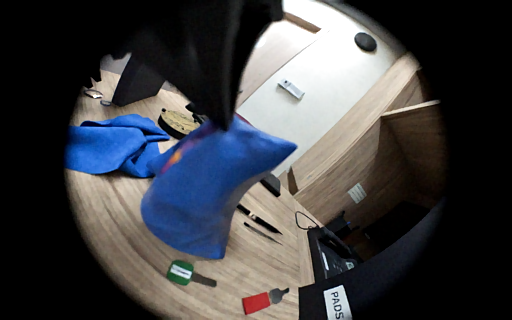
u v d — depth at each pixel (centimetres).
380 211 41.6
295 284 13.0
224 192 8.4
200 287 6.8
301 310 8.5
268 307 7.9
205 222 7.9
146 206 6.4
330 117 90.4
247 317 6.0
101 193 6.0
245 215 20.7
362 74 72.1
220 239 10.5
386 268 6.5
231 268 10.6
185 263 7.8
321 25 64.4
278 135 103.4
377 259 8.2
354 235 47.1
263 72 98.9
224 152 7.0
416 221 21.5
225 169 7.5
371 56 63.1
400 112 23.7
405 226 24.5
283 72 89.0
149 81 18.3
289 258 17.9
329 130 90.3
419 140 22.2
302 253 21.5
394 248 7.5
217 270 9.4
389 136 34.6
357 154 40.0
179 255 8.2
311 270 18.0
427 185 26.5
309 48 77.0
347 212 45.6
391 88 36.8
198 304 5.3
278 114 99.3
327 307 7.1
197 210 7.1
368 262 8.9
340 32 63.2
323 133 94.9
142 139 12.2
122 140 9.6
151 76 17.5
